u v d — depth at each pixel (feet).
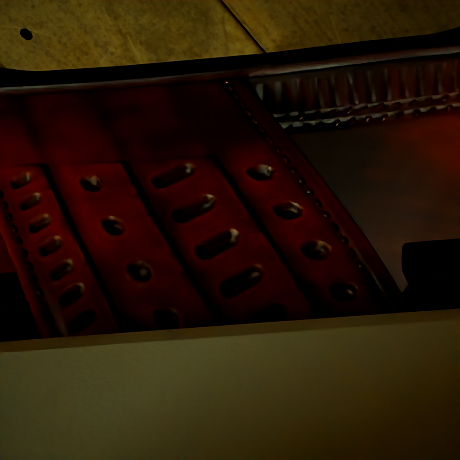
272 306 0.471
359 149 0.574
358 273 0.471
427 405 0.302
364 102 0.554
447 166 0.577
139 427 0.303
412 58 0.536
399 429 0.291
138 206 0.496
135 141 0.523
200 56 1.543
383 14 1.371
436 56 0.534
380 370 0.326
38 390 0.331
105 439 0.298
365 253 0.473
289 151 0.504
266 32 1.463
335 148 0.575
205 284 0.477
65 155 0.524
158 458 0.286
